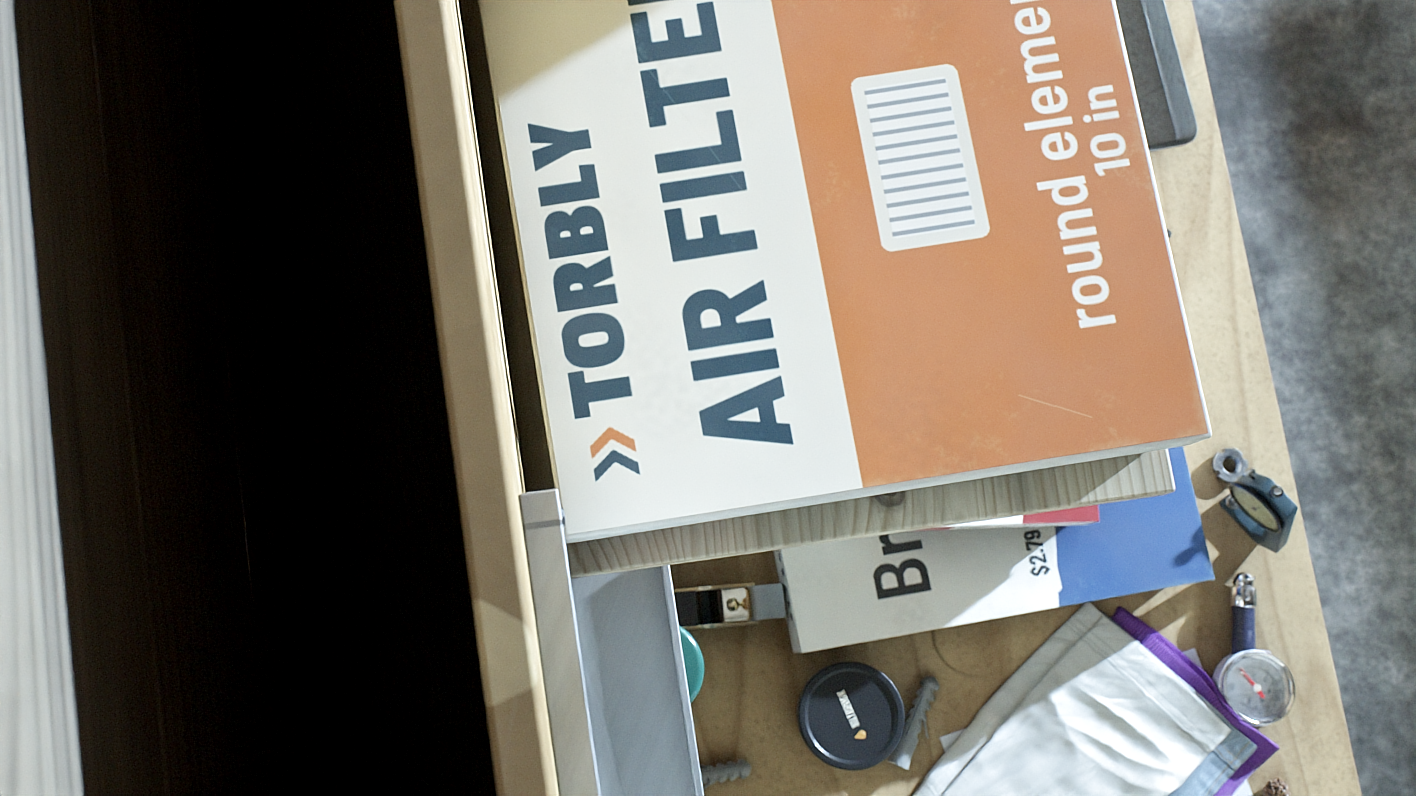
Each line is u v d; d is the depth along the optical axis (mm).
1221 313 1556
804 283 843
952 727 1494
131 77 603
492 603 419
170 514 568
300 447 918
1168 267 843
